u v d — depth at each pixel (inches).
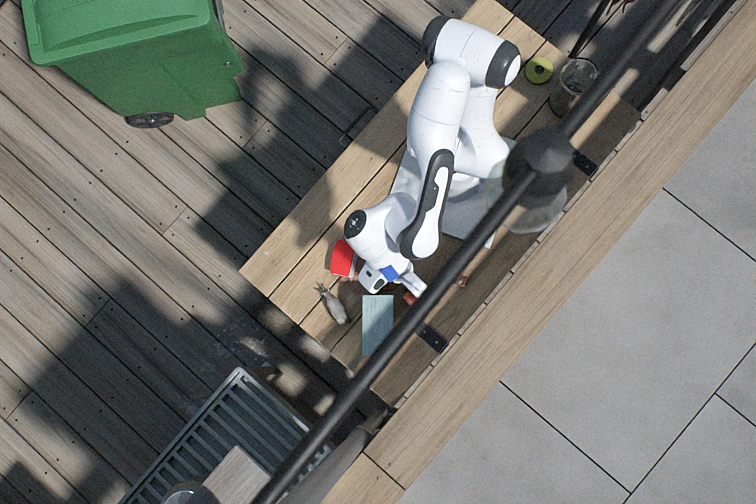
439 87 65.16
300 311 91.76
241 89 120.55
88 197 119.90
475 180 88.30
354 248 71.93
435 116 66.01
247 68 120.93
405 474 71.30
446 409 71.81
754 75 73.98
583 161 91.82
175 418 114.64
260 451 96.43
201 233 118.00
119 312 117.25
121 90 104.31
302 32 121.12
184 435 95.02
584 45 118.02
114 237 118.81
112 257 118.42
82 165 120.99
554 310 72.34
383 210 71.40
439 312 90.70
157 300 117.11
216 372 115.14
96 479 114.23
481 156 76.62
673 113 74.01
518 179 14.51
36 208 120.21
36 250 119.33
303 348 114.76
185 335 116.15
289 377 114.36
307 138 118.86
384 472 71.49
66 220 119.65
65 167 120.76
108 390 115.81
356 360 90.60
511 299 72.73
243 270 92.83
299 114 119.43
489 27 94.76
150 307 117.04
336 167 93.73
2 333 118.00
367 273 75.21
